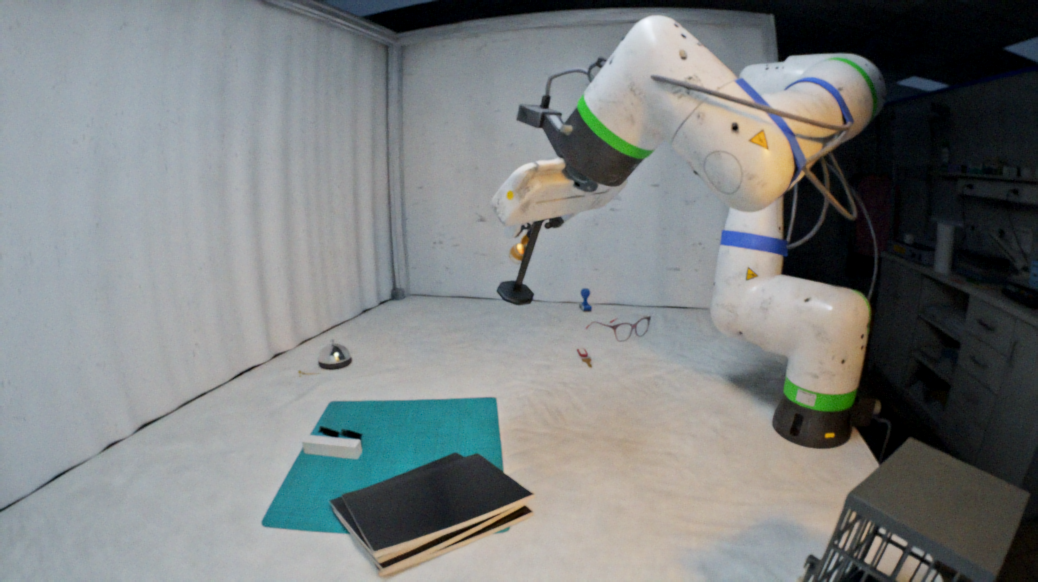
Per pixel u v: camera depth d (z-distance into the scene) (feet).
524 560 1.602
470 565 1.572
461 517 1.698
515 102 4.903
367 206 4.974
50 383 1.613
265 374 3.287
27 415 1.426
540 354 3.737
